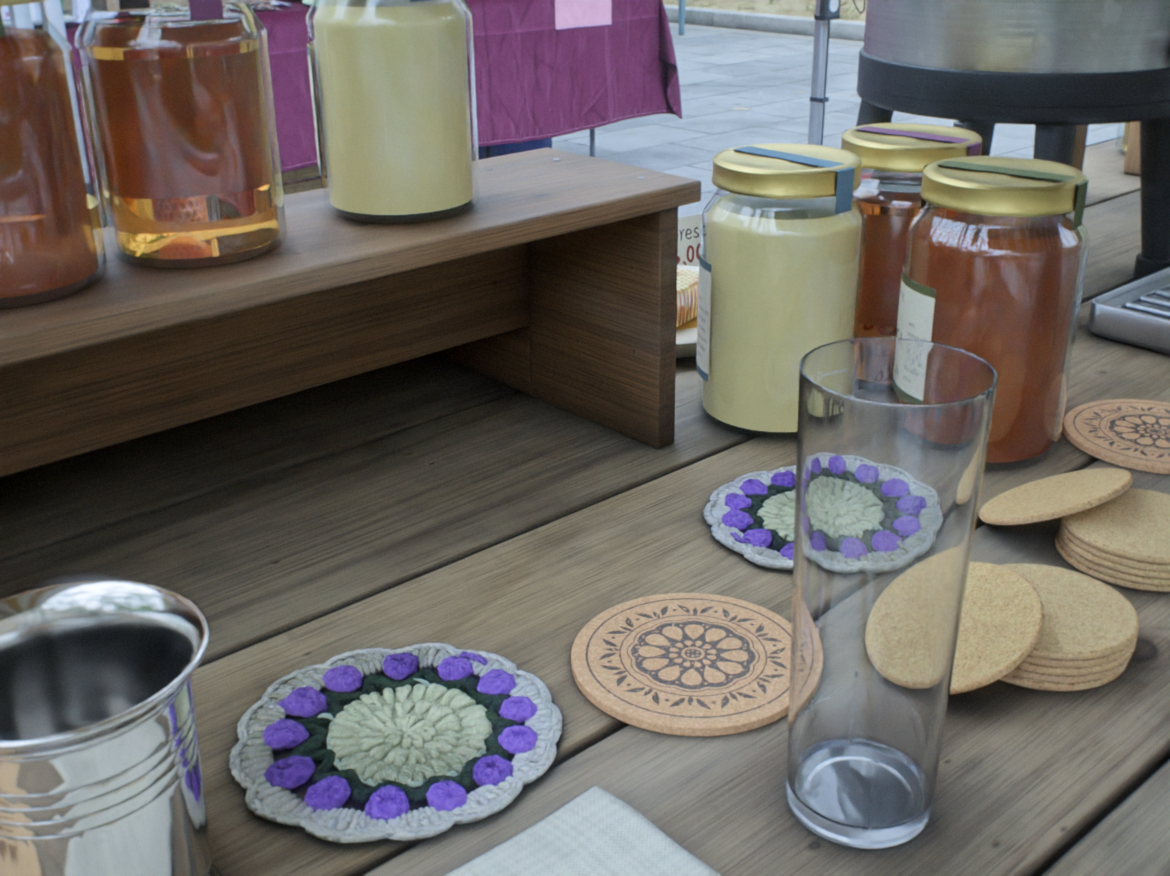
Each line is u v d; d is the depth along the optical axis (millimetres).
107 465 721
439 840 437
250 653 544
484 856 422
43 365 595
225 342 654
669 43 5086
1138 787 468
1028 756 474
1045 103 863
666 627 550
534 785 462
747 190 693
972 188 647
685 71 8025
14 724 394
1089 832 438
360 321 705
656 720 490
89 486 696
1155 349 863
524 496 678
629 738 487
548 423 768
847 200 697
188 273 534
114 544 635
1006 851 428
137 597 395
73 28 3669
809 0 10218
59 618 395
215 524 653
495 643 548
